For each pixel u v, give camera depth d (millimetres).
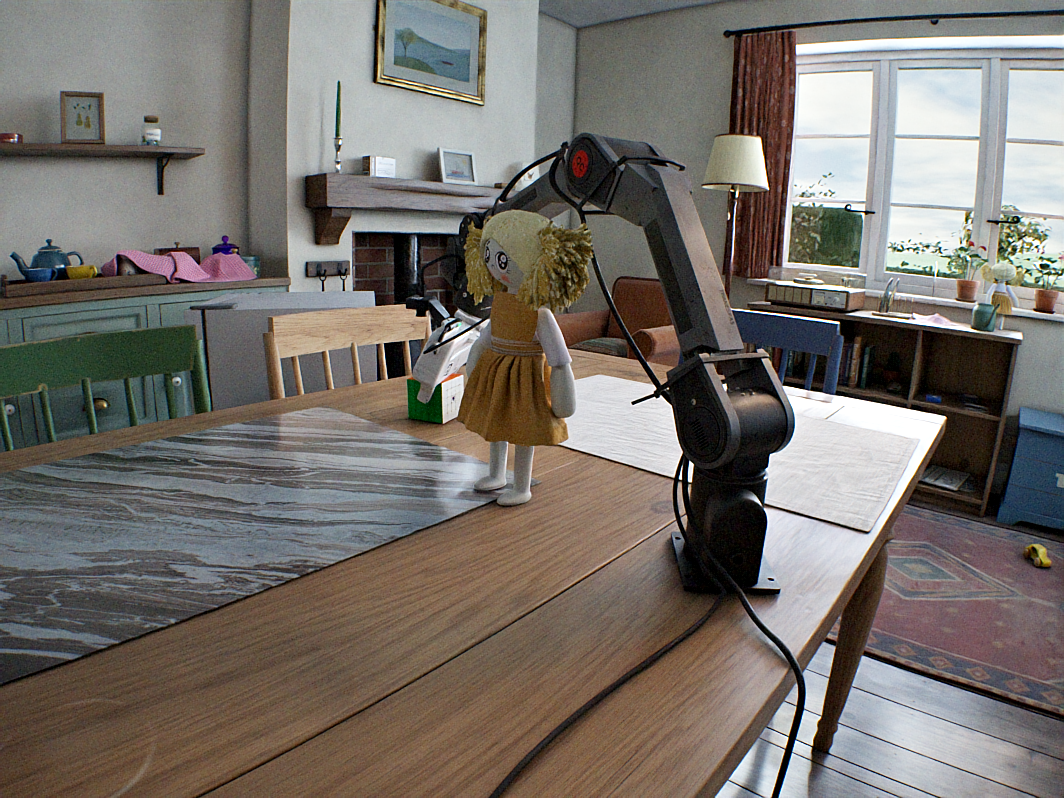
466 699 364
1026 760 1116
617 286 3542
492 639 425
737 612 463
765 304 2899
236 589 461
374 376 1517
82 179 1942
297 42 2119
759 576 504
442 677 383
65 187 1902
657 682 384
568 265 551
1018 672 1406
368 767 306
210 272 2079
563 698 368
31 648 356
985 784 1071
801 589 495
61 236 1929
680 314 527
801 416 1027
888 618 1704
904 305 2596
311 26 2143
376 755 315
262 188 2358
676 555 541
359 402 1031
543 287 541
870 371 2785
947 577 1921
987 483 2372
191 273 1996
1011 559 2023
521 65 3005
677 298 528
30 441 1618
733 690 375
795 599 480
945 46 2577
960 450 2753
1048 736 1175
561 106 3801
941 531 2273
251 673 370
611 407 1044
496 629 437
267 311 1413
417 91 2567
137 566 478
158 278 1867
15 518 535
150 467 696
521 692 372
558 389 607
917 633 1621
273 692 355
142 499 608
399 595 474
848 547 568
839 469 775
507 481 710
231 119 2320
